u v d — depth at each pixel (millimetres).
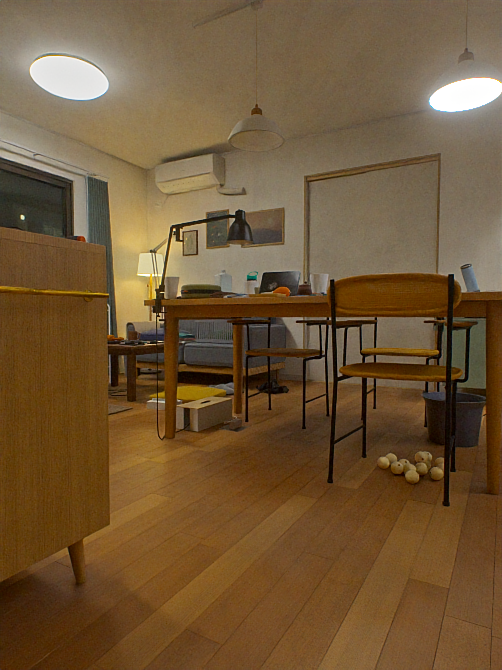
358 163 4118
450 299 1480
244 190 4695
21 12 2603
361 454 2073
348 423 2681
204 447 2183
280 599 1006
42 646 861
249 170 4683
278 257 4558
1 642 872
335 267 4317
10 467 862
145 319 5418
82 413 1006
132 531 1325
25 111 3855
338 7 2559
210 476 1784
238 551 1212
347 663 820
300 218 4422
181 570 1121
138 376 4811
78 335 992
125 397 3546
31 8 2570
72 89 3277
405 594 1024
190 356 4139
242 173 4726
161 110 3833
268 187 4582
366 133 4071
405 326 3989
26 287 881
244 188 4692
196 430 2480
